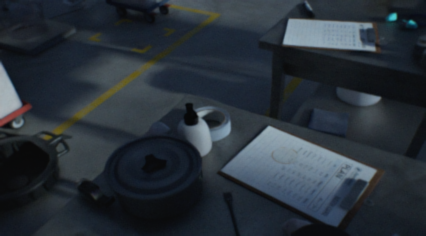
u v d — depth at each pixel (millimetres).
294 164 956
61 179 1999
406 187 895
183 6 3607
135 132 2264
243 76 2677
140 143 903
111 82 2674
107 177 812
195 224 836
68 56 2968
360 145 1006
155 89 2592
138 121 2340
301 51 1326
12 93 2158
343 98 2113
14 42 3027
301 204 862
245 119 1102
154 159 841
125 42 3109
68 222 851
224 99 2482
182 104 1165
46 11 3624
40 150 2101
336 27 1423
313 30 1411
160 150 874
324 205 858
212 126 1083
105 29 3298
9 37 3095
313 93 2194
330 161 960
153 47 3031
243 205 871
